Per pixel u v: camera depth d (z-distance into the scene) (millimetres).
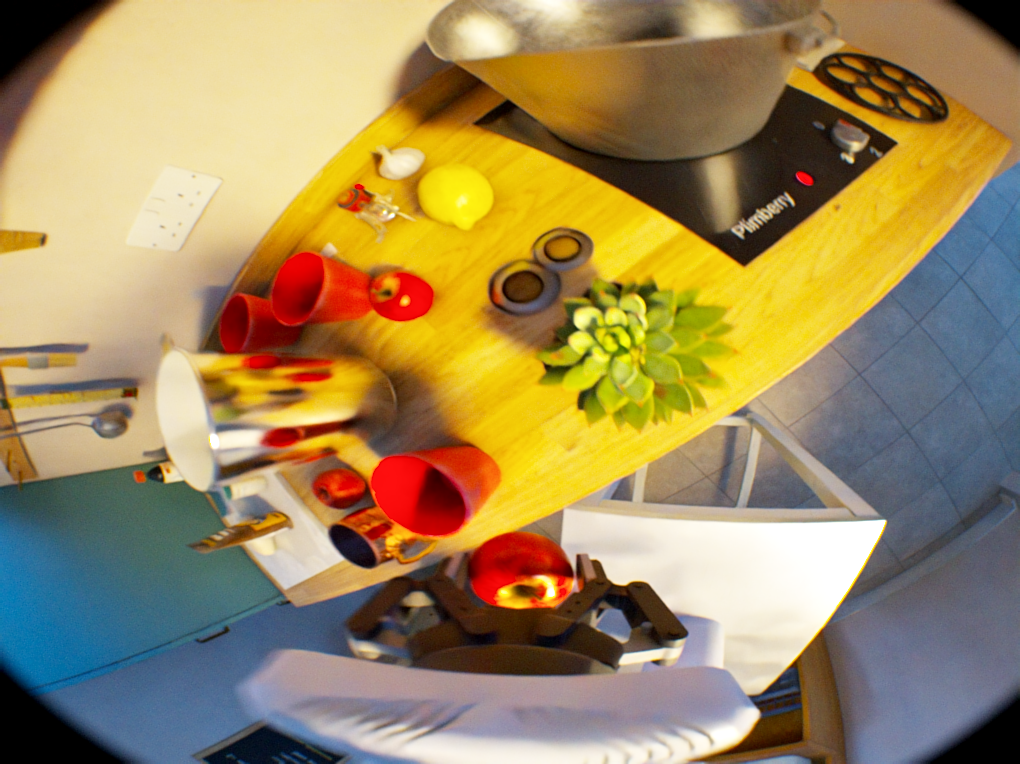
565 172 334
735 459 1096
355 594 1565
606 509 381
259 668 812
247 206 381
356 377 380
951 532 719
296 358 335
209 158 271
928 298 785
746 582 310
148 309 397
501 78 176
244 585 605
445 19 163
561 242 343
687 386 229
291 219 441
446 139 386
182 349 232
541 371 360
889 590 760
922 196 194
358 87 295
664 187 296
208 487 253
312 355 366
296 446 297
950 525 727
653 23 198
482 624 112
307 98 272
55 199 149
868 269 236
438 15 156
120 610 307
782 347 277
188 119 199
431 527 323
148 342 444
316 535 506
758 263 277
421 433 419
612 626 371
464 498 290
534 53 130
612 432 338
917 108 155
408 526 321
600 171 317
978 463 699
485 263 375
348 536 406
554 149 332
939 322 775
